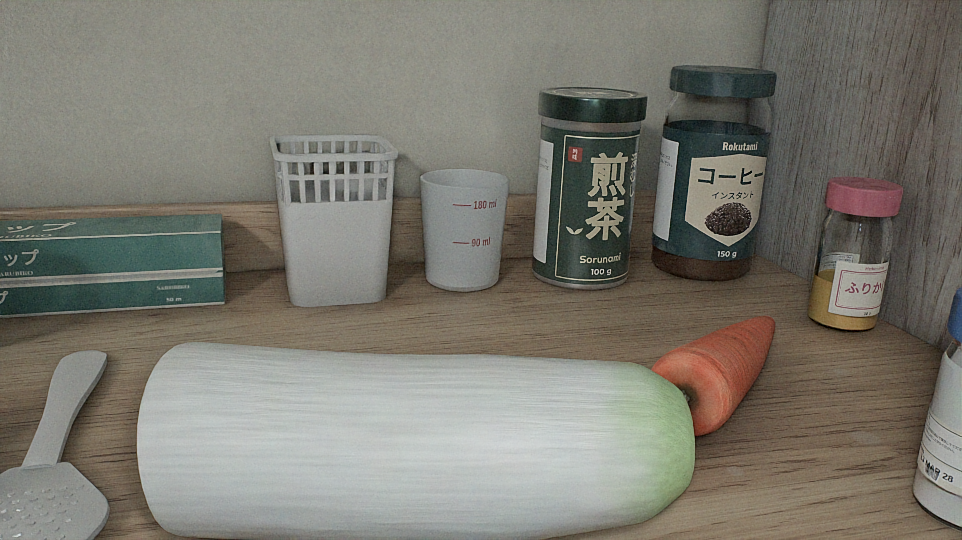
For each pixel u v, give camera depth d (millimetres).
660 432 269
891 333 523
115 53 542
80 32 533
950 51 481
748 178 582
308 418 271
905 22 513
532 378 282
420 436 268
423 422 270
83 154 556
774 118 647
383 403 274
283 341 477
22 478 325
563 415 270
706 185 581
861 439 391
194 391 275
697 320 532
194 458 268
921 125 505
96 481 336
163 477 269
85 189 563
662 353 480
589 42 626
